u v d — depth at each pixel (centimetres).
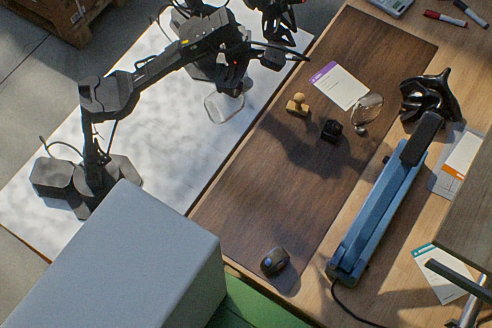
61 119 255.9
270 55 102.4
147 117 156.8
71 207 143.7
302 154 146.1
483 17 166.3
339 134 144.6
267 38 131.2
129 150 152.0
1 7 287.9
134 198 50.8
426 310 127.4
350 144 147.2
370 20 166.3
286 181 142.6
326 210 138.7
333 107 152.5
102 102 108.5
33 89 263.9
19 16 284.9
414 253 133.4
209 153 151.1
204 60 159.3
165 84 161.8
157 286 47.1
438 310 127.3
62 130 155.4
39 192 145.9
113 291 47.0
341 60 159.7
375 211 119.2
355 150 146.3
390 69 157.9
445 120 150.3
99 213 50.2
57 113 257.4
